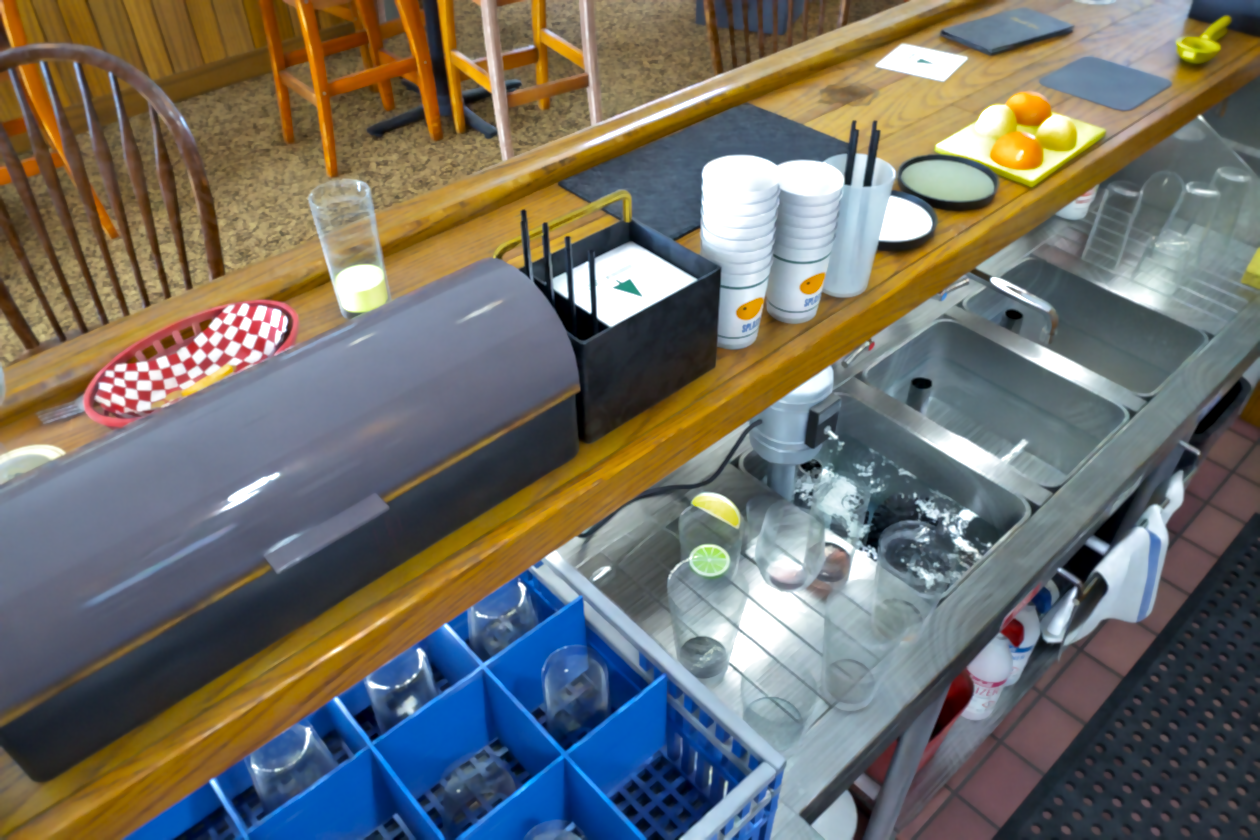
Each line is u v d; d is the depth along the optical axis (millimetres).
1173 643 1998
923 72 1616
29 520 883
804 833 909
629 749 873
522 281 960
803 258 1018
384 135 3933
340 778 791
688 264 981
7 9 2791
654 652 856
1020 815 1735
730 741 832
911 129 1456
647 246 1020
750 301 1006
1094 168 1384
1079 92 1549
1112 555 1339
